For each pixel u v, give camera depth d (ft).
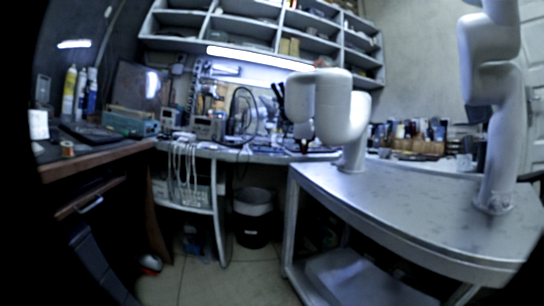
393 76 4.588
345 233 2.303
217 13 3.096
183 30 3.304
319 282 1.213
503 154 0.374
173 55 3.193
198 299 0.664
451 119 2.663
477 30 0.433
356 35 4.642
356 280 1.134
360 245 2.320
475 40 0.462
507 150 0.350
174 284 0.713
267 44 4.239
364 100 1.318
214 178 1.920
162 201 1.522
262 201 3.275
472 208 0.469
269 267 1.950
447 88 2.838
